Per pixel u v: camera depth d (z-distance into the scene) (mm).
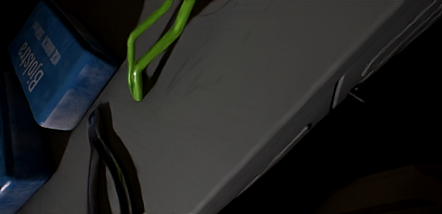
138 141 164
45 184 205
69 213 178
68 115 188
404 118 752
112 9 234
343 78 204
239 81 137
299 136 249
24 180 182
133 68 145
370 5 113
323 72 115
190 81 156
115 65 192
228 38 150
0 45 318
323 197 673
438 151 694
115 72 201
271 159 246
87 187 164
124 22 217
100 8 247
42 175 192
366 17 112
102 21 238
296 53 124
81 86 180
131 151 165
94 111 197
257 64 134
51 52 197
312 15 126
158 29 189
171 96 160
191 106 149
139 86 155
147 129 163
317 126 295
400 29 219
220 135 133
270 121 121
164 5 136
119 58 204
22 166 184
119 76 197
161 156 150
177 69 165
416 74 771
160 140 154
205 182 129
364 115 310
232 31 150
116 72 201
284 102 120
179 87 159
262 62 133
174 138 149
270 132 120
